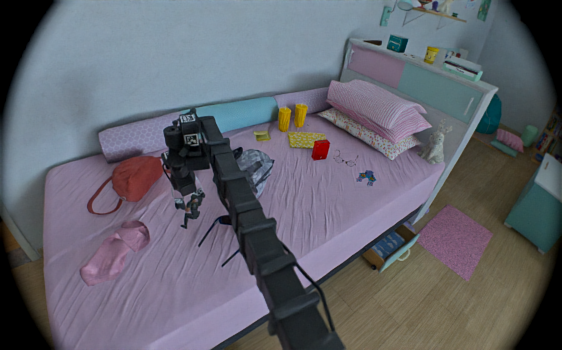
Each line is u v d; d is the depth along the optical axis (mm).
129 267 719
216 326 734
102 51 945
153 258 755
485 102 1184
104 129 1125
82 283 653
